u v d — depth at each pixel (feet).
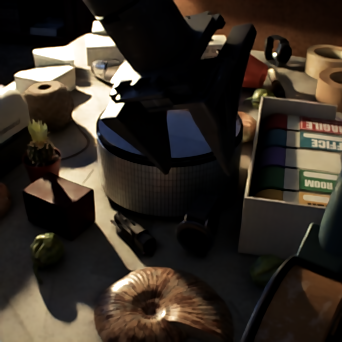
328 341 1.243
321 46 3.582
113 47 3.561
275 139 2.319
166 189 2.036
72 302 1.756
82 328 1.659
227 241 2.037
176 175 2.000
